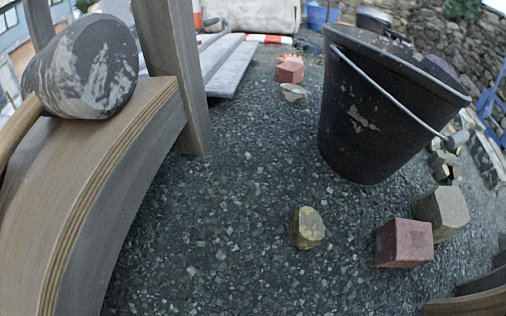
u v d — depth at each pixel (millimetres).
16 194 83
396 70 136
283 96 544
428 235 165
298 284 207
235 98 556
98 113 143
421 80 118
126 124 163
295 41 1097
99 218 123
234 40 713
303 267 226
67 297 56
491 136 388
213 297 196
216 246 256
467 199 226
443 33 1054
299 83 626
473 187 243
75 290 69
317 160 376
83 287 80
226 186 337
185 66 245
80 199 102
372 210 280
